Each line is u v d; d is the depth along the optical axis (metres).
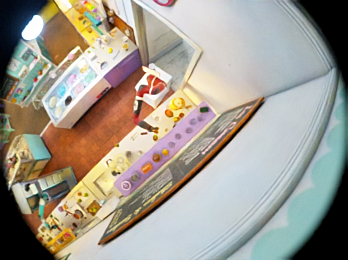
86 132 3.187
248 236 0.257
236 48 0.905
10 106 2.945
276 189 0.293
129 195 1.875
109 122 3.247
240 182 0.500
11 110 2.947
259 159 0.517
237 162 0.641
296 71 0.614
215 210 0.468
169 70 3.422
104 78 2.522
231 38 0.867
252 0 0.505
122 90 3.310
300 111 0.489
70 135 3.144
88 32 2.511
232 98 1.448
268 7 0.469
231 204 0.433
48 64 2.766
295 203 0.236
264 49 0.713
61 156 3.088
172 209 0.714
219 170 0.717
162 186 1.041
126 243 0.661
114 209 1.616
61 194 2.518
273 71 0.776
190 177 0.935
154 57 3.195
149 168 1.703
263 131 0.664
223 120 1.333
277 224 0.233
